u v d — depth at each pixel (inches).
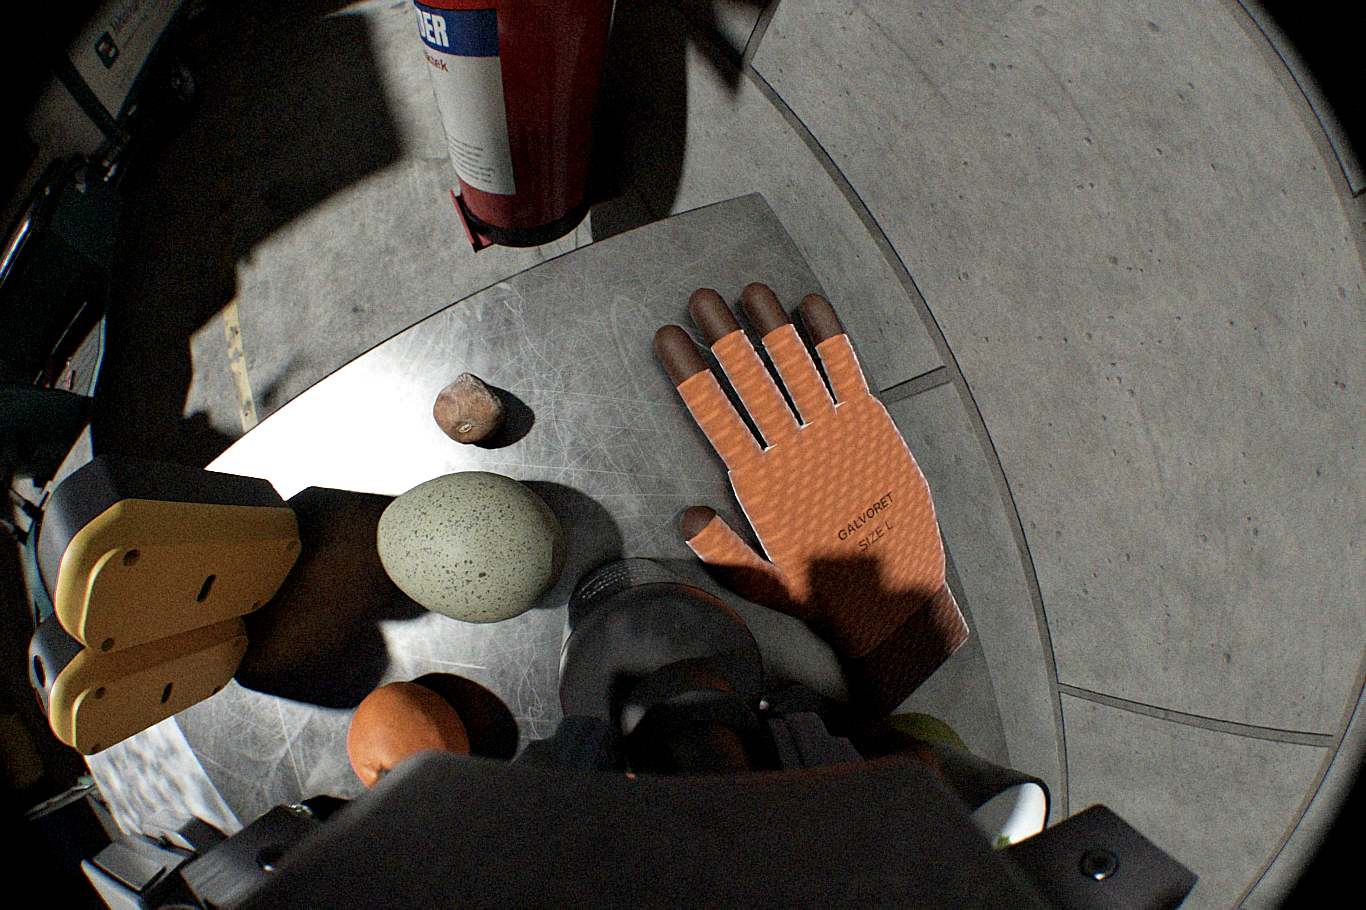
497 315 8.06
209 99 31.04
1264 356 2.24
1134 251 3.74
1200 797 3.42
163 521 2.90
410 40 40.88
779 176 9.81
